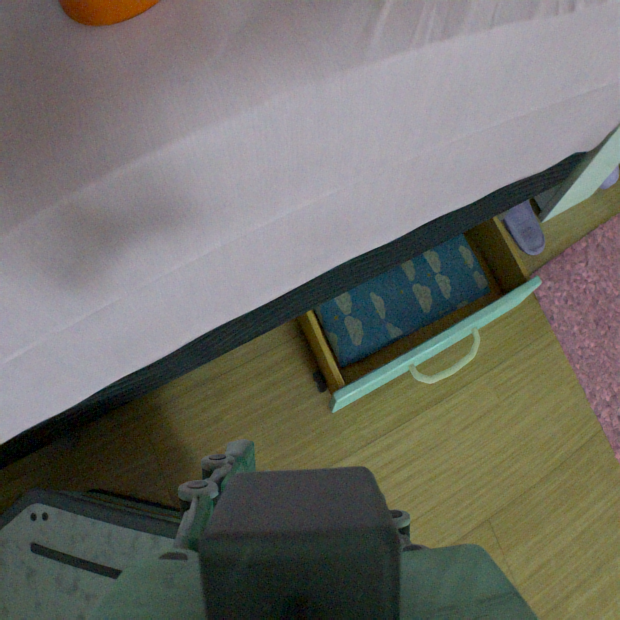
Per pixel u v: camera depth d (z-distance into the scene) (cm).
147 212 28.8
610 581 68.5
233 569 6.7
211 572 6.7
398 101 31.6
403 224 52.9
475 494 73.1
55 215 24.8
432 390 77.7
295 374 77.9
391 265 65.3
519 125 43.7
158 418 75.3
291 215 38.5
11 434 47.8
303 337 79.7
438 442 75.4
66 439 68.9
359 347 72.8
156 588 9.1
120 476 72.4
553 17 30.4
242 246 38.8
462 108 36.2
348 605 6.7
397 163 39.2
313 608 6.7
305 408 76.4
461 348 79.8
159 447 74.0
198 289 41.3
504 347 80.1
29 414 45.3
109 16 25.9
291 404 76.6
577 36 33.2
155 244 32.2
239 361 78.3
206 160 27.6
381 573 6.7
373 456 74.6
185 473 73.0
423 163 41.7
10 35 27.3
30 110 25.2
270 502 8.2
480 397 77.5
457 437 75.6
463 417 76.6
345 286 63.3
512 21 29.5
